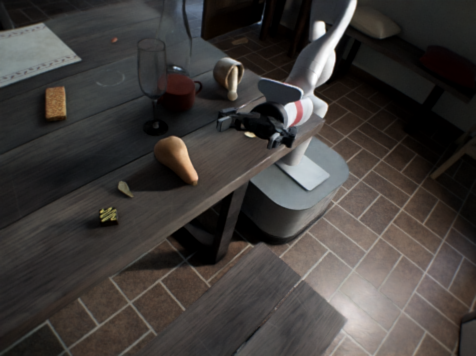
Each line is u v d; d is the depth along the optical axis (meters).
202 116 0.823
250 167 0.733
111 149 0.702
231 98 0.871
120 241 0.567
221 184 0.687
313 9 0.827
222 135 0.789
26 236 0.544
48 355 1.047
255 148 0.777
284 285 0.886
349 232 1.588
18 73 0.816
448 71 1.819
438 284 1.471
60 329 1.109
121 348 1.107
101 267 0.532
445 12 1.933
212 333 0.778
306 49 0.791
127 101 0.815
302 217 1.330
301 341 0.798
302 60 0.783
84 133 0.720
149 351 0.730
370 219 1.663
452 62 1.805
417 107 2.379
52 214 0.580
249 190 1.400
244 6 2.665
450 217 1.764
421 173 1.964
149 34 1.049
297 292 0.879
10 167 0.629
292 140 0.544
